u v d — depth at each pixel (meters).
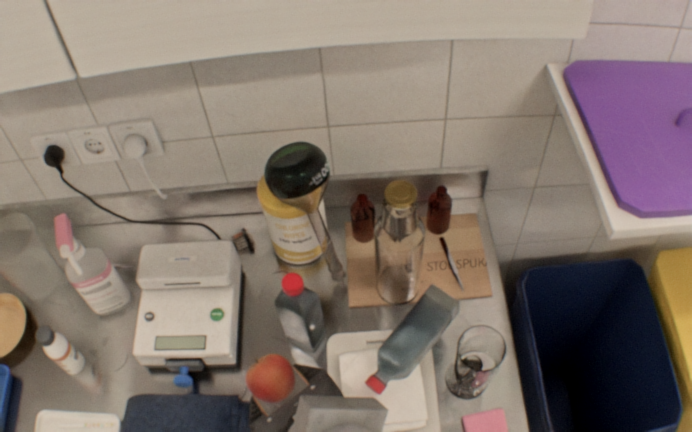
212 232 1.058
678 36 0.807
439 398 0.883
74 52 0.443
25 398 0.913
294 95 0.915
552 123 0.976
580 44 0.834
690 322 1.041
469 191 1.098
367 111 0.948
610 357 1.304
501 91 0.916
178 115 0.936
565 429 1.527
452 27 0.444
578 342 1.470
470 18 0.437
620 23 0.796
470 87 0.910
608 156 0.717
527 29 0.444
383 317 0.977
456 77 0.892
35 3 0.398
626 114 0.761
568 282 1.216
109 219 1.129
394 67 0.875
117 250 1.099
